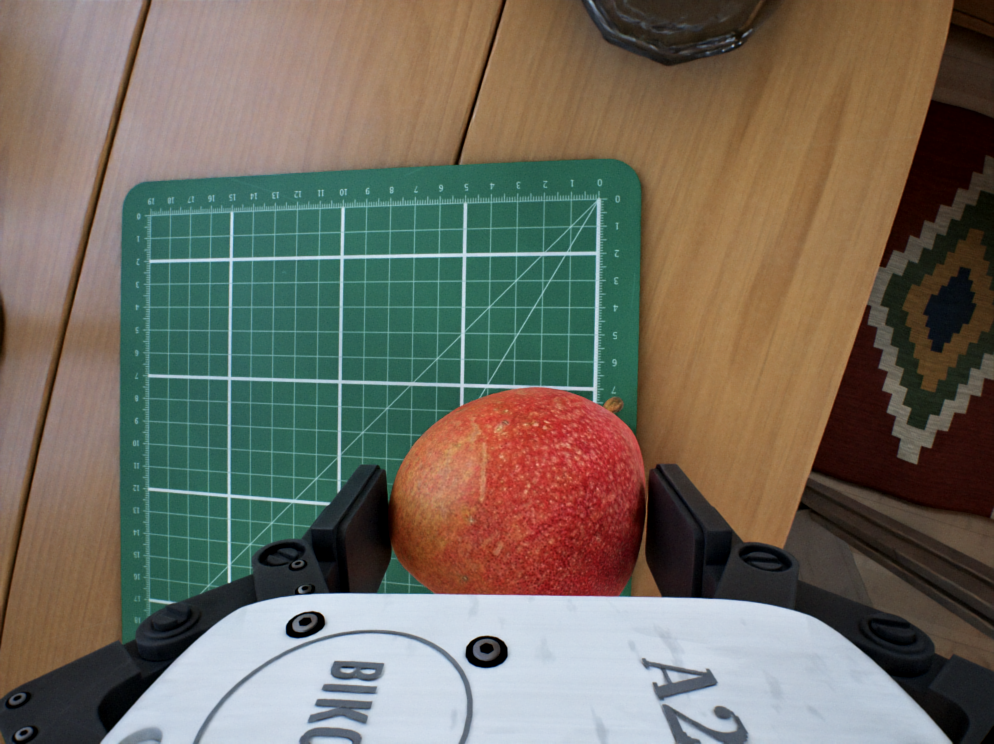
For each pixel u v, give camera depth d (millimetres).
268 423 207
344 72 203
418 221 195
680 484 126
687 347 183
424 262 195
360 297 200
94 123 223
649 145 184
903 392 832
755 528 180
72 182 225
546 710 54
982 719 66
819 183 175
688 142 182
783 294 177
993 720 65
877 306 837
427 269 195
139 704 59
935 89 821
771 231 178
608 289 184
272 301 206
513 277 190
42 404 230
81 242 226
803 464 177
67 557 228
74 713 74
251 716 55
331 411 202
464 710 54
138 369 217
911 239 827
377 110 201
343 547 111
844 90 173
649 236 185
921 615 834
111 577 225
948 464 821
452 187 193
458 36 195
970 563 449
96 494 225
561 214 186
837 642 66
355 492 127
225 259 209
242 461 209
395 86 200
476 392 192
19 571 233
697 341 182
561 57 189
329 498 203
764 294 178
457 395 194
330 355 202
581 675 59
